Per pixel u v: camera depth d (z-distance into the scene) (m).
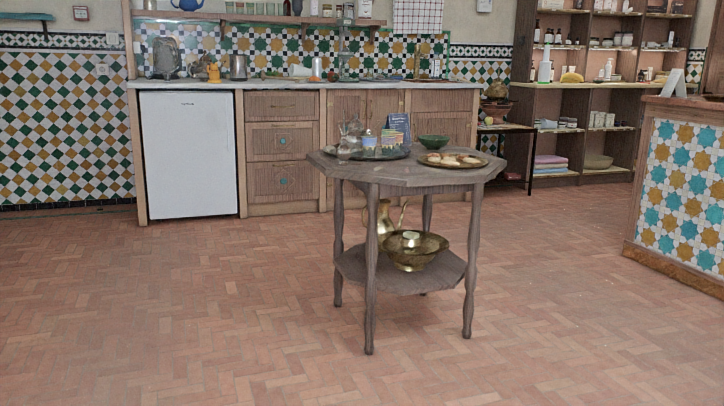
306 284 2.751
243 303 2.535
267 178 3.750
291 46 4.128
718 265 2.697
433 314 2.472
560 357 2.152
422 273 2.225
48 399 1.834
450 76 4.625
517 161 4.788
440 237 2.346
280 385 1.932
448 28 4.511
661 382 2.009
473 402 1.864
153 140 3.446
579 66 4.785
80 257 3.031
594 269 3.032
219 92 3.513
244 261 3.029
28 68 3.628
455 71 4.629
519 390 1.937
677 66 5.153
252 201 3.750
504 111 4.535
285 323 2.363
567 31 4.867
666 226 2.963
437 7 4.368
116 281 2.741
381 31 4.325
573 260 3.157
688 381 2.021
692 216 2.811
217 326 2.323
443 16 4.471
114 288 2.663
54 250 3.126
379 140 3.947
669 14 4.897
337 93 3.753
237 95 3.542
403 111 3.945
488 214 3.999
